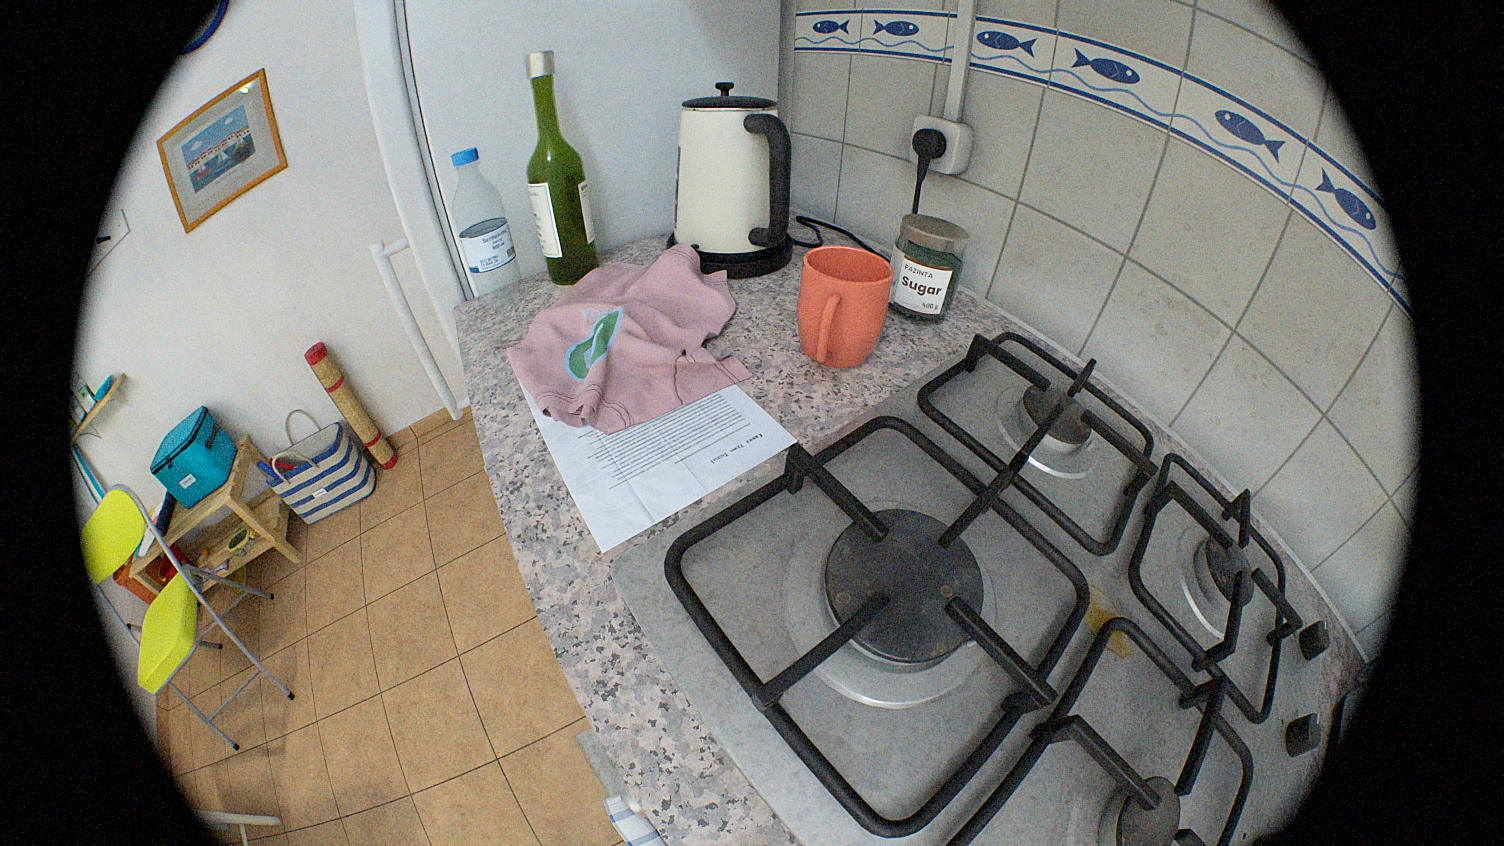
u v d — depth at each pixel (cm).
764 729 18.3
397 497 130.2
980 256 48.6
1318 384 15.7
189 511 62.5
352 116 70.9
